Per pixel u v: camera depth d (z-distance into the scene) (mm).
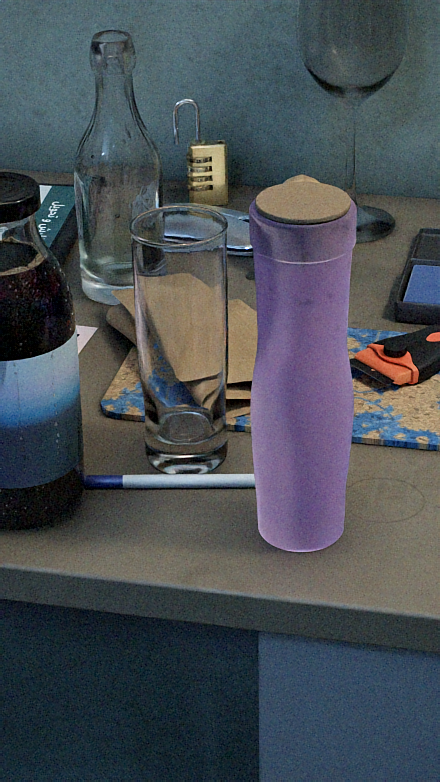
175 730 1721
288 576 942
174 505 1005
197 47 1378
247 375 1089
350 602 920
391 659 943
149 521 991
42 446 956
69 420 965
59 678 1723
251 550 964
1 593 967
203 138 1414
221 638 1610
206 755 1728
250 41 1366
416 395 1102
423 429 1066
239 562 954
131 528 985
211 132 1410
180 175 1434
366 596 925
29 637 1706
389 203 1381
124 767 1760
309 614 926
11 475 960
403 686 950
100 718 1736
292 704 973
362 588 931
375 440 1058
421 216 1358
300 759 991
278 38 1360
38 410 945
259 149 1408
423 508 998
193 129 1412
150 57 1391
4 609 1652
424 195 1395
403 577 939
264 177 1418
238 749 1715
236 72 1381
